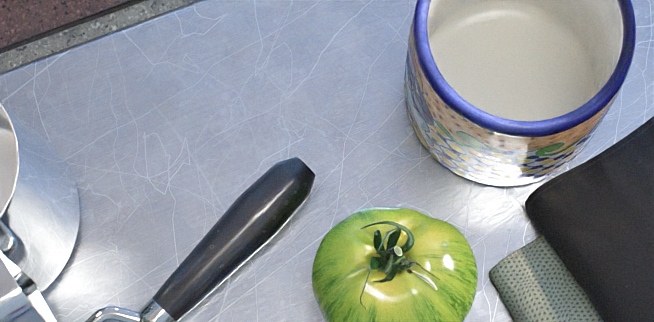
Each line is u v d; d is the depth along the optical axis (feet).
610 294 2.176
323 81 2.352
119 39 2.370
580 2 2.222
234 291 2.280
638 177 2.273
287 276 2.285
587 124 2.060
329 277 2.128
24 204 2.012
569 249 2.221
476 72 2.331
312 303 2.275
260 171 2.321
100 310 2.237
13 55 5.353
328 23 2.373
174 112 2.343
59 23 5.377
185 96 2.348
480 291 2.278
